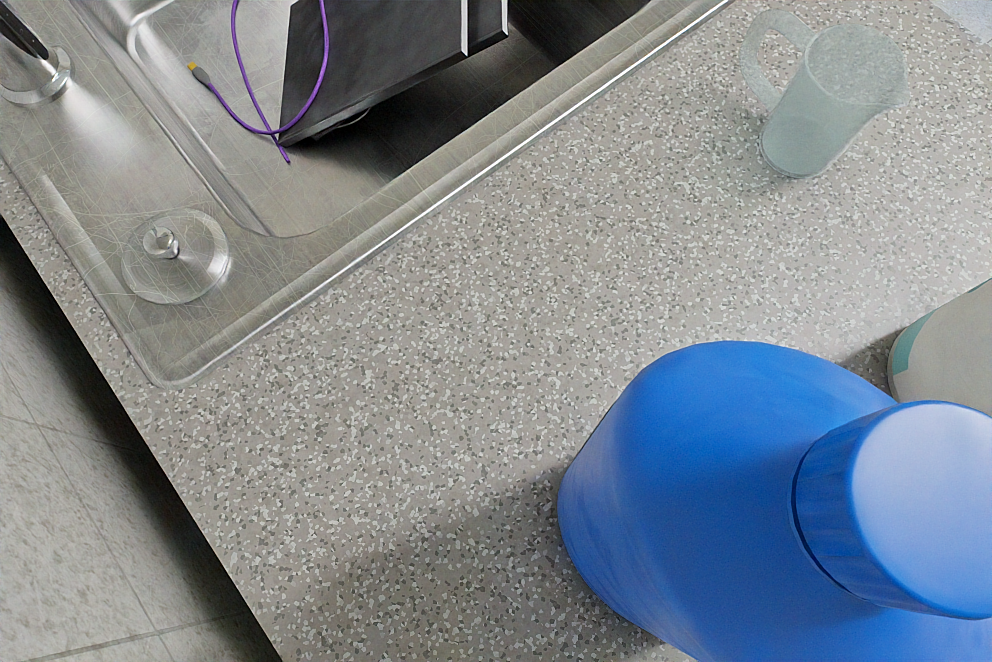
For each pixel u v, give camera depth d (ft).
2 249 1.784
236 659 1.368
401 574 1.170
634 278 1.352
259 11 2.309
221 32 2.281
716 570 0.461
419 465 1.233
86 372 1.711
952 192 1.407
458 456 1.237
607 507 0.604
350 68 1.967
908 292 1.333
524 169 1.440
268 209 2.050
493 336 1.315
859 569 0.356
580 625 1.139
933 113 1.473
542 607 1.149
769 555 0.434
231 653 1.366
